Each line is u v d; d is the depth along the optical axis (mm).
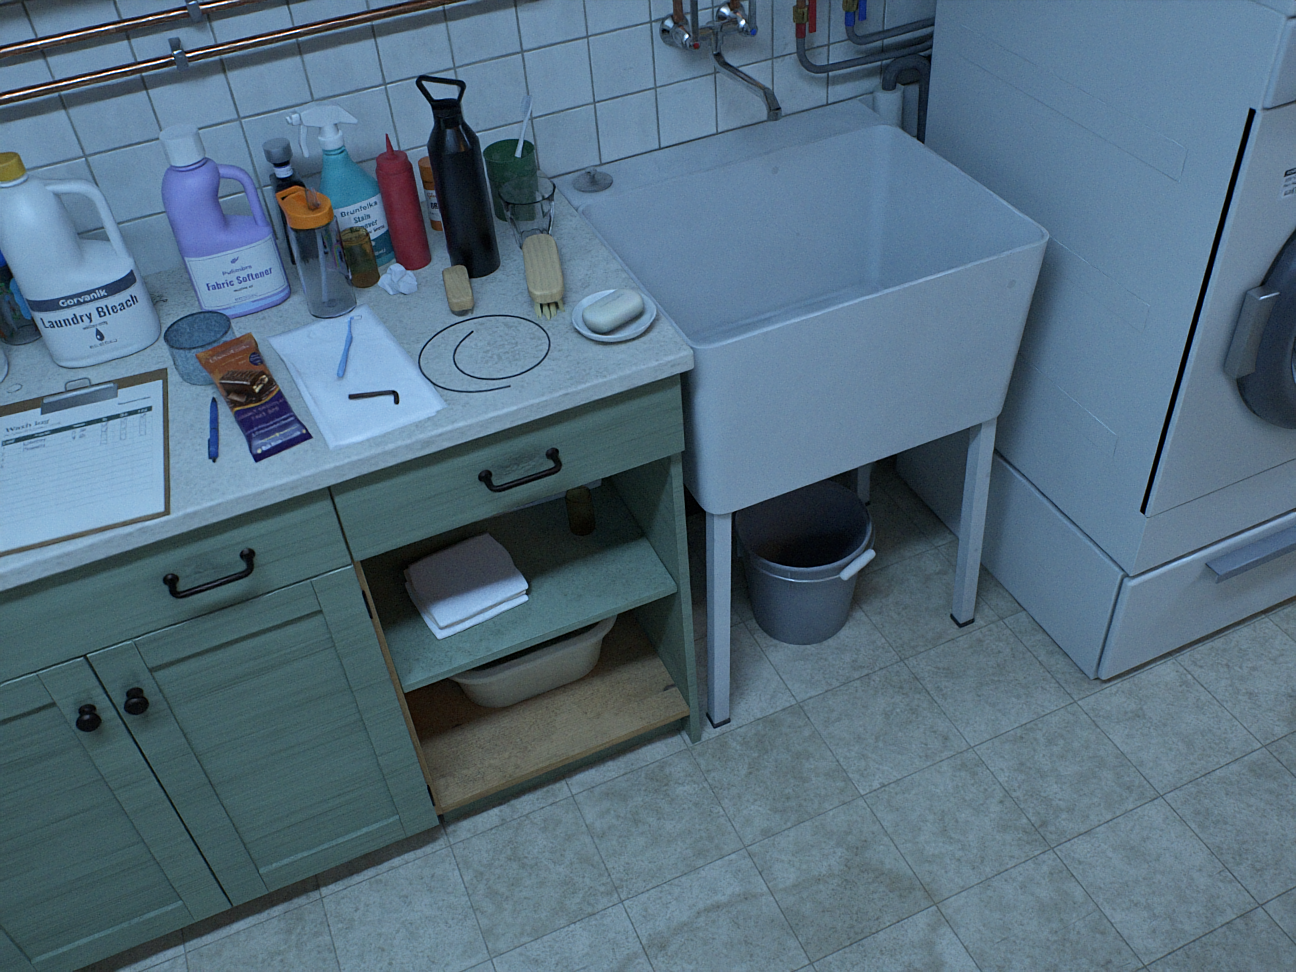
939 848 2019
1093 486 2043
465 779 2060
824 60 2115
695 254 2092
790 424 1799
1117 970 1842
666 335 1624
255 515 1490
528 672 2115
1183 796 2059
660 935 1938
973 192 1927
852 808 2088
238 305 1715
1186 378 1750
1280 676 2233
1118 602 2086
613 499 2107
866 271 2266
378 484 1539
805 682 2301
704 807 2111
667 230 2043
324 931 1983
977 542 2225
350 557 1596
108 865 1765
